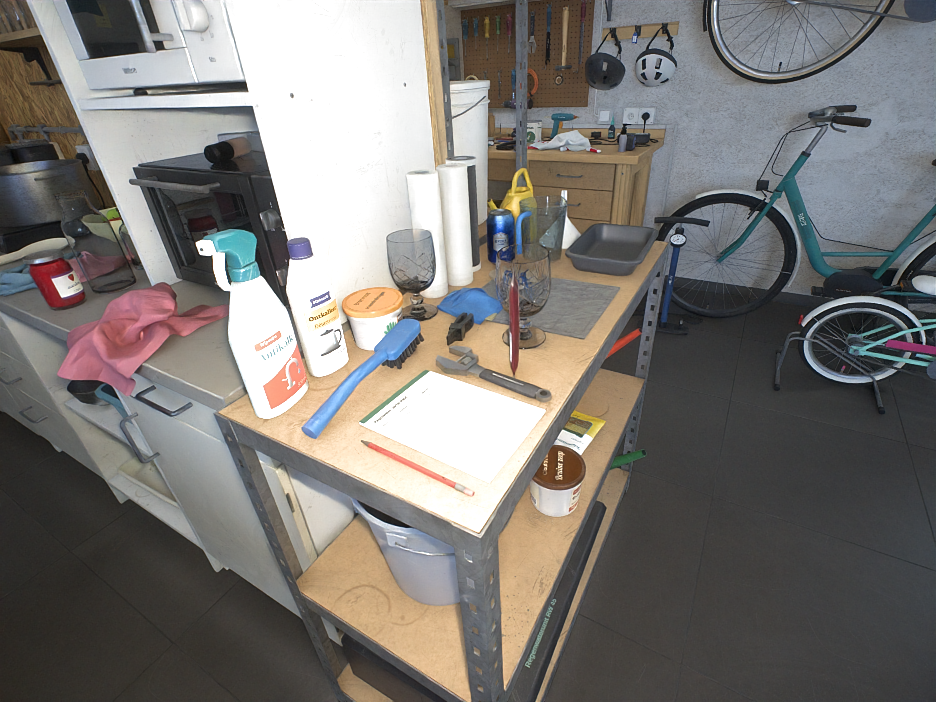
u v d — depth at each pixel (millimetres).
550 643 1005
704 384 2160
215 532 1252
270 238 857
